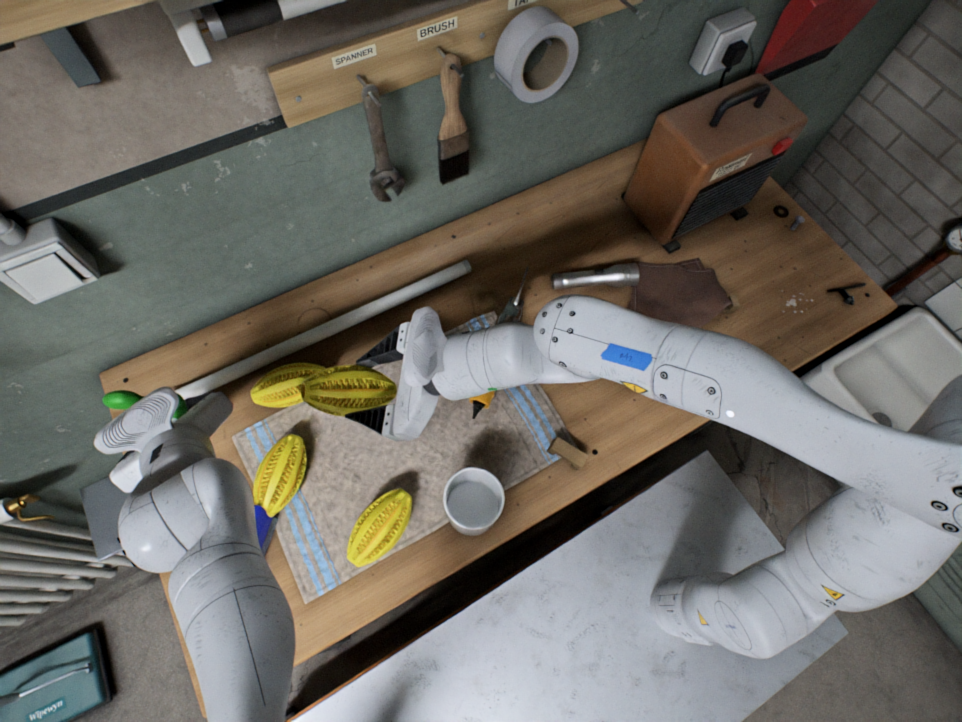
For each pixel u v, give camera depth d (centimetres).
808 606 62.8
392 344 70.5
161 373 96.9
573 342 48.7
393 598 82.8
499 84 88.5
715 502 100.3
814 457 37.7
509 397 96.5
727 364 41.3
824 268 110.5
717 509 99.8
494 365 55.9
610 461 92.6
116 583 164.2
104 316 86.9
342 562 84.3
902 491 33.9
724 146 91.1
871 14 129.7
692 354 43.1
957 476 30.8
